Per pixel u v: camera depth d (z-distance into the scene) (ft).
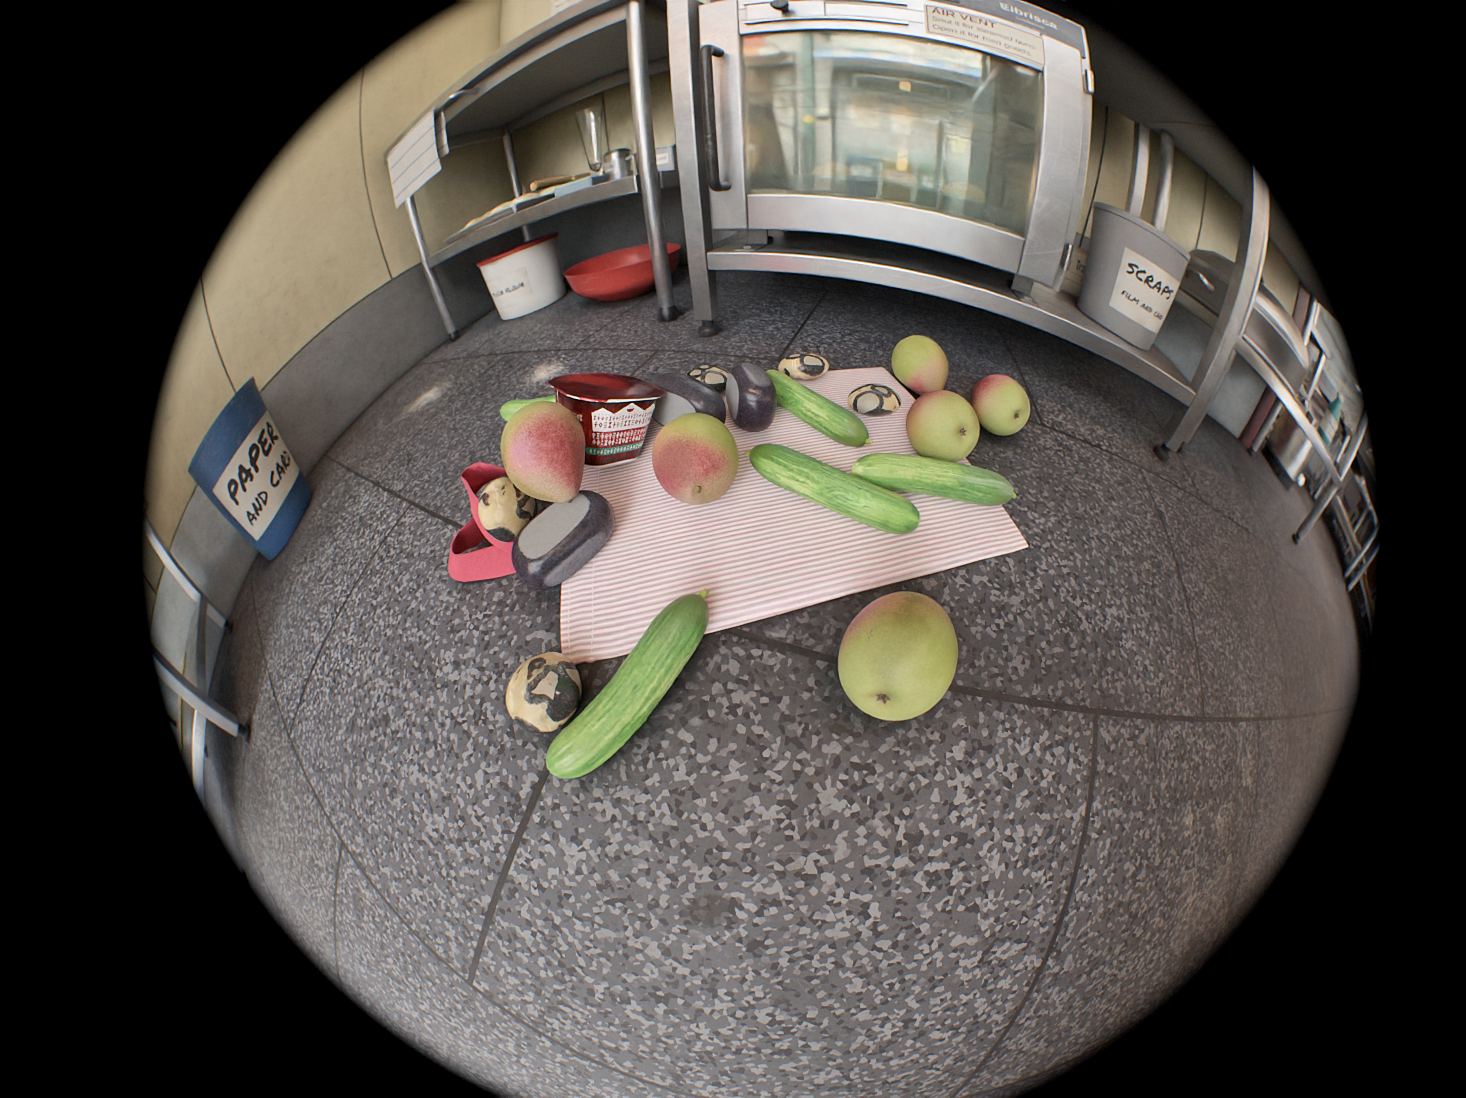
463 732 0.714
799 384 1.293
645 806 0.654
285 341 0.945
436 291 2.202
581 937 0.436
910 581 0.971
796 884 0.549
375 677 0.765
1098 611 0.865
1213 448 1.514
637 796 0.667
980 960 0.356
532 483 0.847
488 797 0.621
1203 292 0.844
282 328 0.851
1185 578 0.887
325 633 0.830
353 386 1.879
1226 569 0.874
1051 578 0.948
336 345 1.524
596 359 1.842
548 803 0.637
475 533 1.040
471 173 1.847
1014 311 1.244
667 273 1.864
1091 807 0.535
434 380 2.088
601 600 0.926
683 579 0.954
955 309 2.338
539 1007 0.256
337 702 0.677
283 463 1.068
